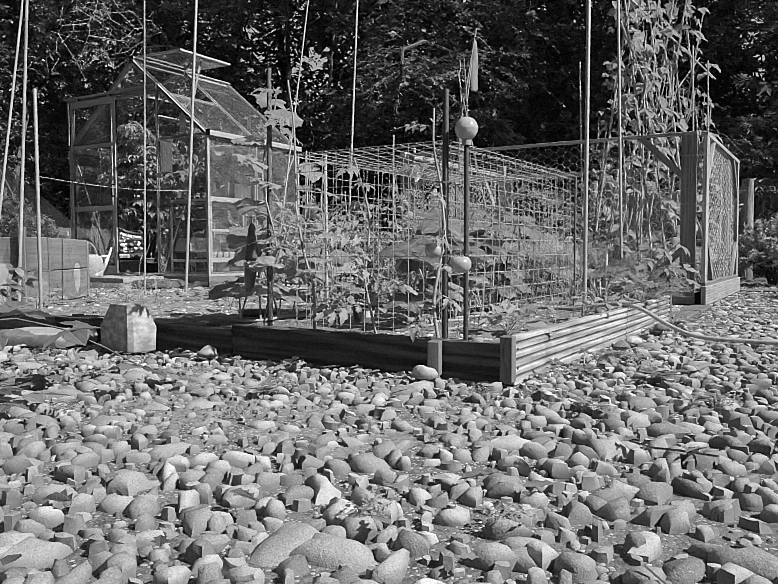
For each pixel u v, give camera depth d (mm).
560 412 1476
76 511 938
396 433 1325
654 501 962
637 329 2889
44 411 1511
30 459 1112
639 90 4608
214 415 1409
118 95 6863
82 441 1281
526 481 980
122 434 1336
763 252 6300
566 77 10364
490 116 8896
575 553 765
